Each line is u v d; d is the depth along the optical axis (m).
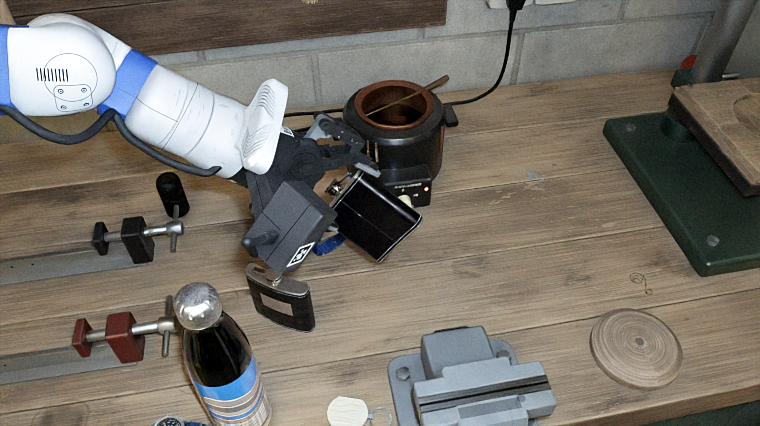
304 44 1.067
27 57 0.428
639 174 0.995
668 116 1.031
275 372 0.774
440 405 0.611
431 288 0.866
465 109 1.158
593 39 1.173
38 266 0.876
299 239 0.486
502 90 1.202
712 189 0.955
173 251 0.846
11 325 0.823
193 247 0.920
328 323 0.826
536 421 0.713
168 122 0.511
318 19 1.011
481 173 1.034
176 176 0.925
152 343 0.804
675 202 0.935
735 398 0.779
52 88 0.440
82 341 0.731
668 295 0.855
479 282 0.873
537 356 0.789
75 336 0.731
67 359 0.770
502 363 0.644
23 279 0.872
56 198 0.995
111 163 1.055
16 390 0.755
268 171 0.544
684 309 0.838
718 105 0.853
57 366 0.774
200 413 0.735
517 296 0.856
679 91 0.893
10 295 0.858
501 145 1.085
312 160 0.622
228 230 0.944
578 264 0.895
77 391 0.755
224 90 1.104
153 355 0.791
